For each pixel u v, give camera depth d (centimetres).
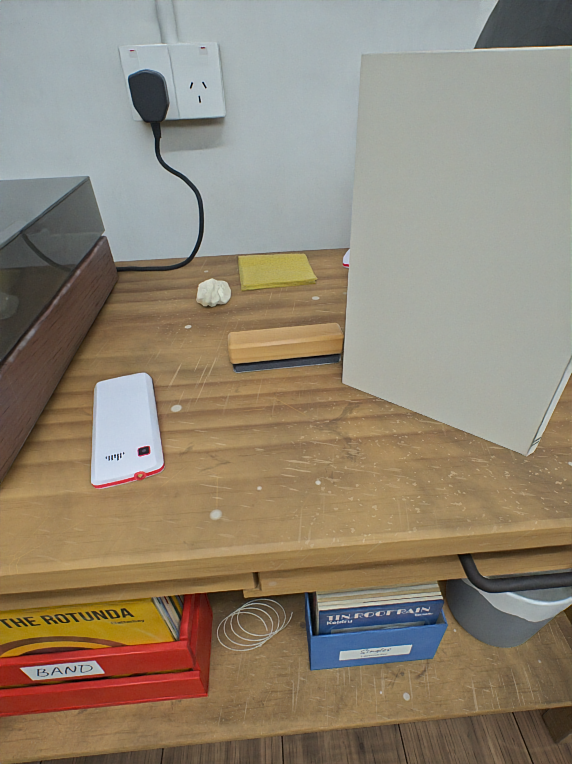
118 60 53.2
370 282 32.3
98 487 30.6
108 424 34.4
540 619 63.5
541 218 23.7
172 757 80.3
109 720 67.2
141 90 50.5
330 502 29.4
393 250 29.9
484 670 70.9
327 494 29.9
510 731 81.7
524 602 60.5
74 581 27.4
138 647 57.6
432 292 29.8
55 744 65.0
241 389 39.5
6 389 31.2
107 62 53.3
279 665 72.4
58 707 67.2
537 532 28.0
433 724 82.9
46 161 59.4
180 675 64.4
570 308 25.2
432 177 26.0
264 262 61.1
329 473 31.4
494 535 27.8
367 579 37.4
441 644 74.2
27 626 51.6
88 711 68.2
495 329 28.5
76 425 36.4
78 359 44.3
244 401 38.2
